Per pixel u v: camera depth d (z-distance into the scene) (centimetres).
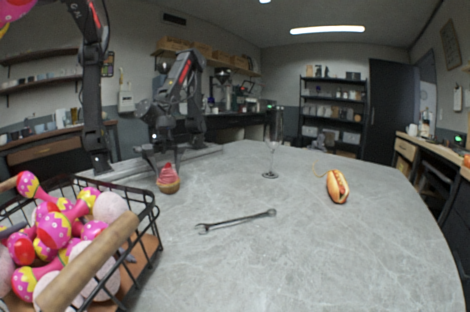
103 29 30.0
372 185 40.6
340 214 29.8
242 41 267.4
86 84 32.0
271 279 17.7
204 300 14.9
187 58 52.2
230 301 14.8
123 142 158.8
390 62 140.3
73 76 90.6
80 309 5.0
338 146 259.5
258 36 251.6
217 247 24.2
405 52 119.2
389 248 16.5
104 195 19.1
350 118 210.4
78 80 105.2
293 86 293.2
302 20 169.2
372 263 15.4
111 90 135.4
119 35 121.1
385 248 17.0
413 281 7.8
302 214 31.7
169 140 44.6
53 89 87.7
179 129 145.5
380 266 14.1
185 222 30.3
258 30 226.3
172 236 26.2
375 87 174.1
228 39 240.3
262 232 27.5
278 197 39.4
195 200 38.5
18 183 12.1
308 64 259.1
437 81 58.0
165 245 23.9
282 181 48.3
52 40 68.2
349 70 209.6
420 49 75.3
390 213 25.4
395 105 156.1
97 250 7.0
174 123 38.9
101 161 40.7
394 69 139.3
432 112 178.5
